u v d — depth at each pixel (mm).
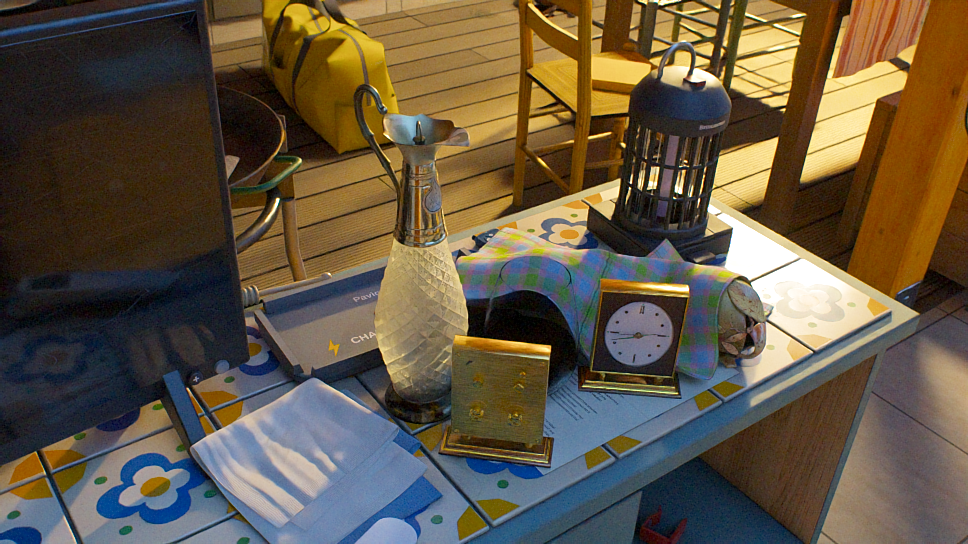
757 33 4257
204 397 872
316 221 2720
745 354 962
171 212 722
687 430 871
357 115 754
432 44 3953
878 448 2038
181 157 705
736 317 913
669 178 1085
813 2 2410
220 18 3767
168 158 699
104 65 636
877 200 2294
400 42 3954
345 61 2938
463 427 814
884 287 2353
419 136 731
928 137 2136
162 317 761
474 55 3869
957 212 2429
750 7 4565
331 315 963
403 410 857
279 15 3322
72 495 768
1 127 611
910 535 1839
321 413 844
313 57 3073
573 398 893
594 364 894
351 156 3069
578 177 2445
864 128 3439
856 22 2384
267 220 1309
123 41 637
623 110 2389
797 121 2562
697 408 891
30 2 3680
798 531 1267
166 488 778
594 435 852
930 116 2116
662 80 1014
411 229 756
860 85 3786
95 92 640
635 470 825
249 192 1178
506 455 819
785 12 4525
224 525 749
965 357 2322
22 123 618
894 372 2260
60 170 649
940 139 2113
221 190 742
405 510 766
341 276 1001
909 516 1879
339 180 2932
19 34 592
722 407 900
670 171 1080
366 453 808
